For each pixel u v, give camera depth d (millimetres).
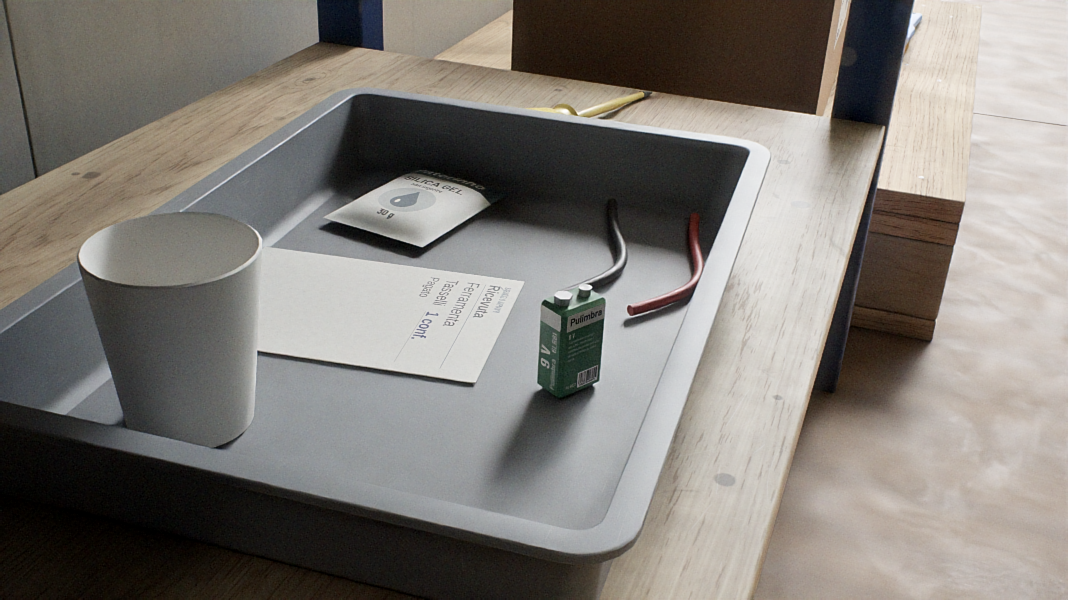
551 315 500
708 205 703
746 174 642
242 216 623
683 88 1094
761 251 671
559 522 441
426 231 651
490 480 463
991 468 912
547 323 504
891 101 873
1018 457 927
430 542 385
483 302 592
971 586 789
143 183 721
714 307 501
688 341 474
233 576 412
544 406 512
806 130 862
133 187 715
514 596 386
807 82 1055
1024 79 1863
